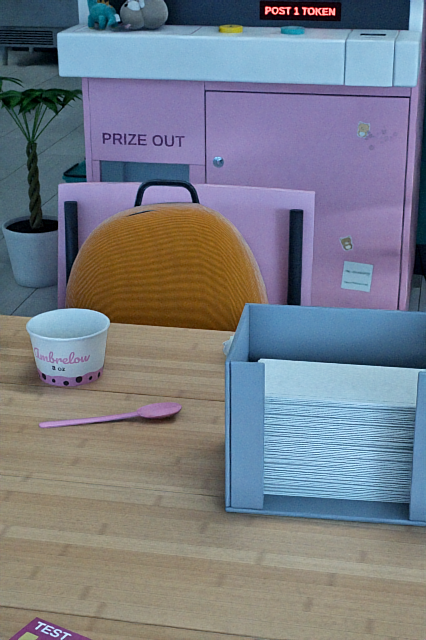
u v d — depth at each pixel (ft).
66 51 9.123
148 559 3.222
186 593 3.072
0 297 12.026
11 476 3.661
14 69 25.000
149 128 9.834
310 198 5.750
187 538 3.320
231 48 8.854
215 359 4.502
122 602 3.037
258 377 3.271
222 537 3.324
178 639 2.892
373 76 8.718
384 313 3.632
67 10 24.544
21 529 3.369
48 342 4.200
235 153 9.763
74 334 4.479
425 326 3.628
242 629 2.928
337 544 3.287
